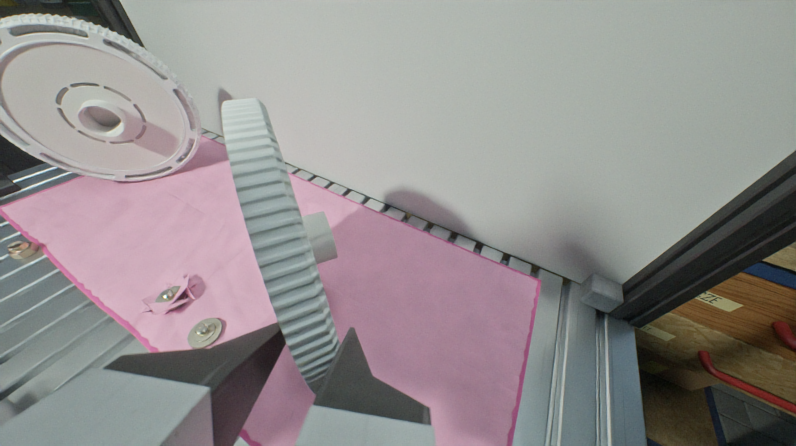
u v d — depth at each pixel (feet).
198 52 1.312
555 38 0.624
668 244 0.775
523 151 0.820
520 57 0.679
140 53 1.039
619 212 0.789
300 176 1.436
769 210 0.550
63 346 0.773
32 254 0.992
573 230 0.897
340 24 0.863
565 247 0.952
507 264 1.074
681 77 0.562
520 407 0.718
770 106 0.527
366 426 0.237
